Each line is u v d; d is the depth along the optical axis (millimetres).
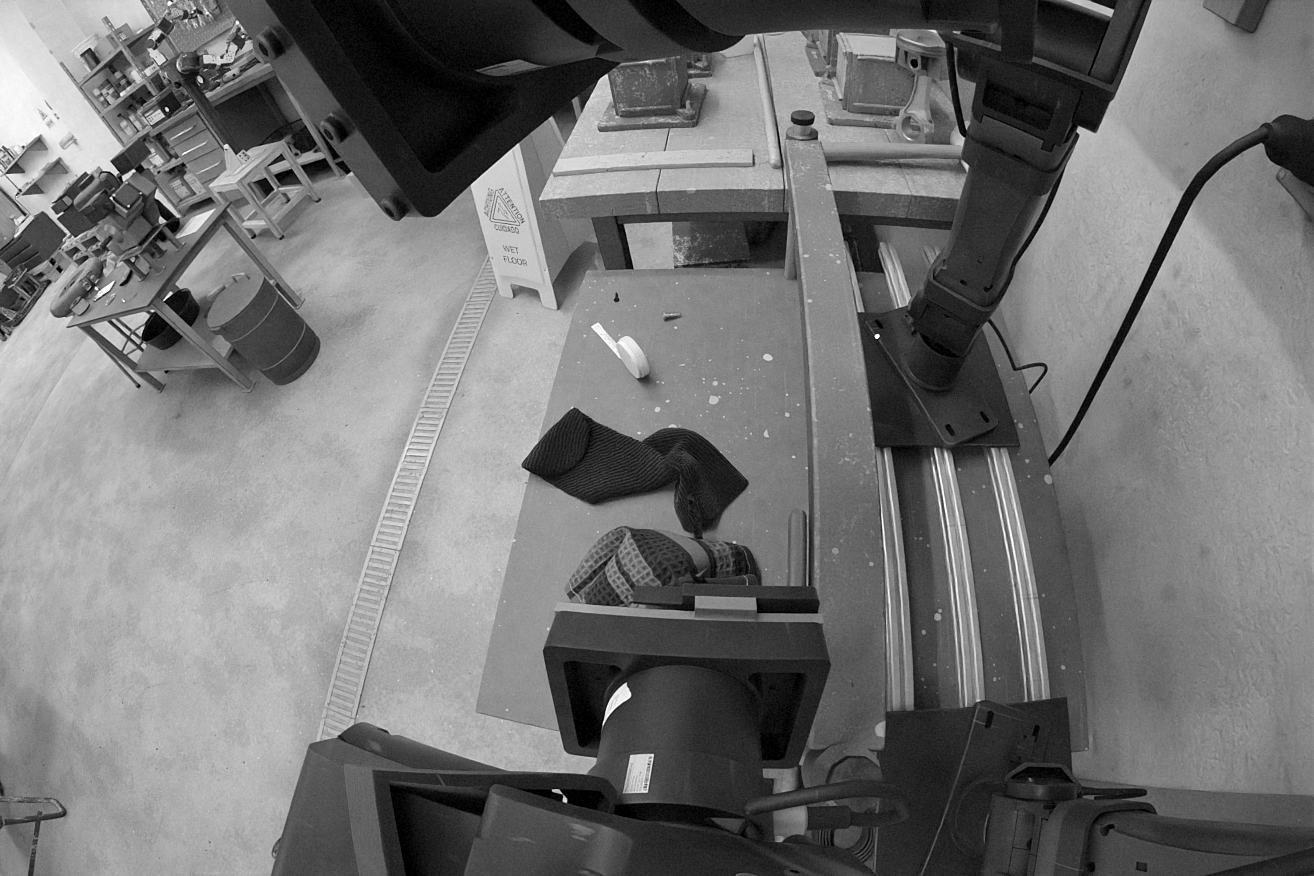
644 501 524
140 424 1958
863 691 218
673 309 657
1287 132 124
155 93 2343
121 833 934
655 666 161
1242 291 234
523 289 1857
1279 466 203
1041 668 349
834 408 302
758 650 158
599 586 455
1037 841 180
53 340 3025
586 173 696
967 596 400
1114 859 134
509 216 1519
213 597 1373
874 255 1458
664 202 658
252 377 1921
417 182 92
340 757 89
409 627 1243
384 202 92
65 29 1896
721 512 504
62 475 1925
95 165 3242
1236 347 245
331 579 1350
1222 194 238
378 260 2174
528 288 1855
